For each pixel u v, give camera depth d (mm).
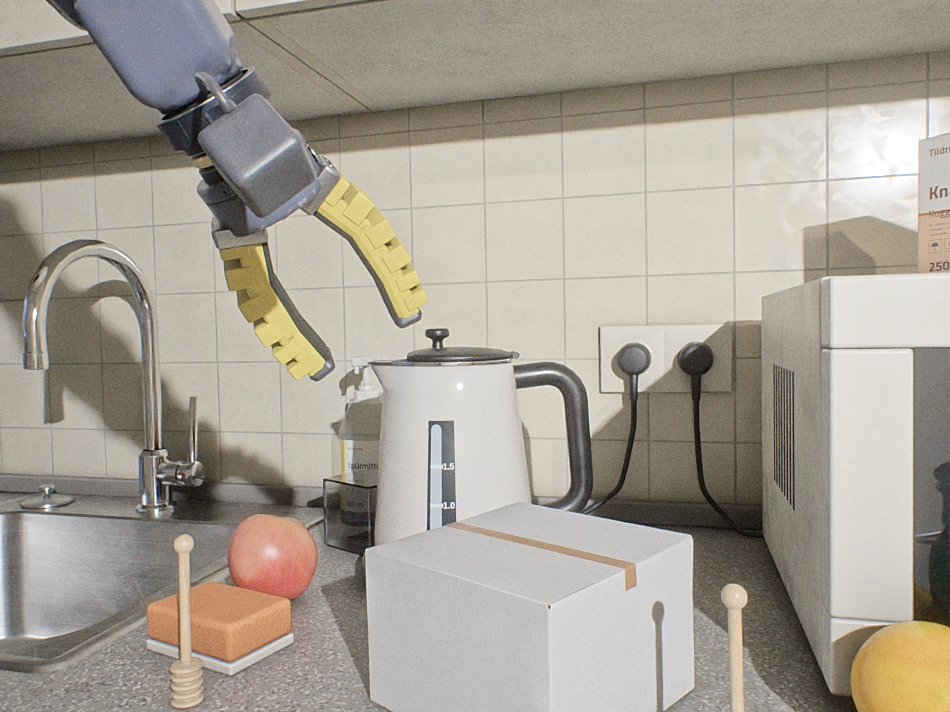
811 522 506
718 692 485
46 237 1132
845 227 833
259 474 1049
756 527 857
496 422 665
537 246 928
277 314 334
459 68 822
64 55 759
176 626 549
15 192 1145
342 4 660
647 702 445
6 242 1153
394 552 469
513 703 394
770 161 851
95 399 1120
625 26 716
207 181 304
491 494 655
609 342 900
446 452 649
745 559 756
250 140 216
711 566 736
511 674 394
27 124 1003
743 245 862
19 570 1018
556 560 444
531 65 817
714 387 869
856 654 418
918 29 738
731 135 861
